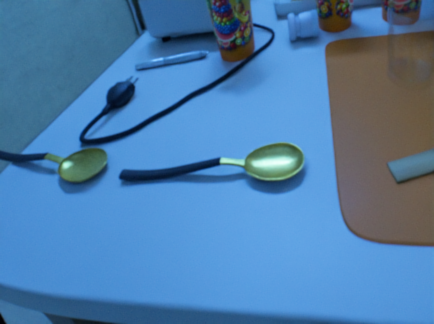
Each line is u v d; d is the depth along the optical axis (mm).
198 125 326
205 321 185
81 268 213
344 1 432
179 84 405
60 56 1803
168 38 538
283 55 423
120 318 200
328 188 234
